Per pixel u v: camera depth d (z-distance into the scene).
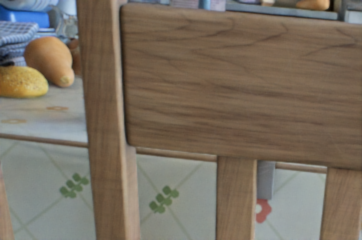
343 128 0.422
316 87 0.411
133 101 0.428
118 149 0.442
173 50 0.408
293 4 2.389
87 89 0.423
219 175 0.454
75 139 0.562
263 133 0.429
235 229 0.474
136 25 0.403
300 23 0.395
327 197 0.454
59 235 0.577
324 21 0.400
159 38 0.406
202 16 0.397
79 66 0.956
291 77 0.409
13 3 1.385
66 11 1.604
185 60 0.411
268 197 0.544
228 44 0.403
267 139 0.431
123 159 0.447
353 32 0.393
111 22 0.401
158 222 0.563
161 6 0.405
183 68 0.413
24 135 0.564
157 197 0.561
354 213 0.458
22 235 0.570
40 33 1.414
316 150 0.432
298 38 0.397
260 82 0.413
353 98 0.412
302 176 0.546
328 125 0.422
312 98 0.415
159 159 0.554
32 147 0.562
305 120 0.422
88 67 0.416
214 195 0.555
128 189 0.461
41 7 1.439
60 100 0.755
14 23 1.023
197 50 0.407
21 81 0.731
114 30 0.404
